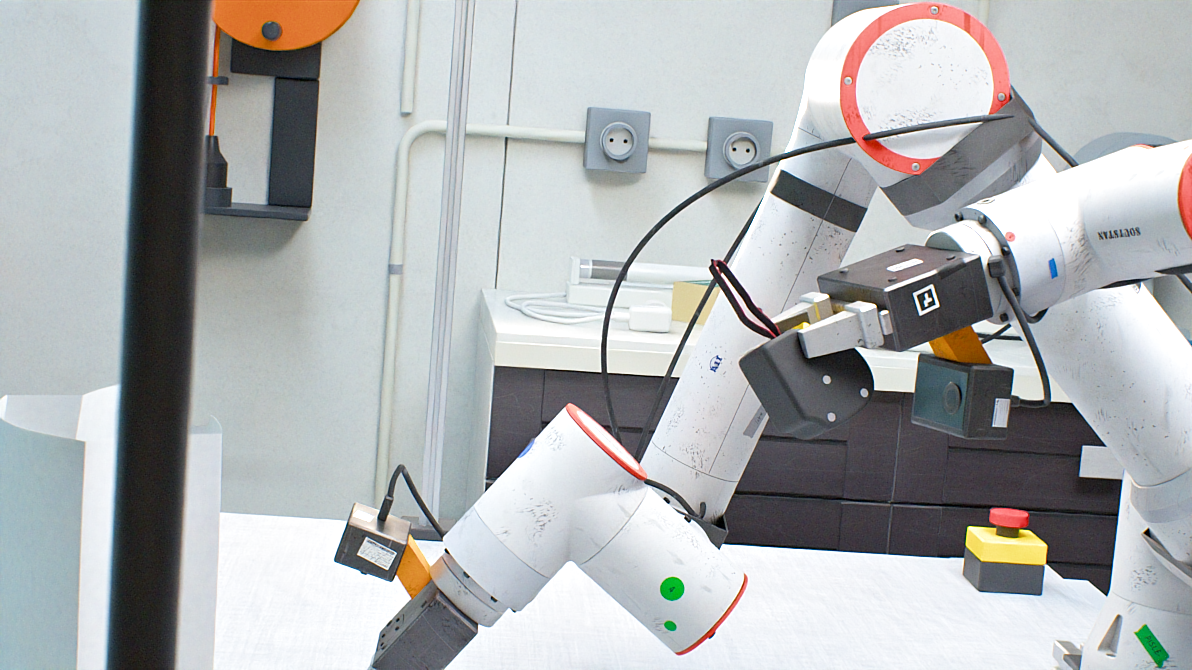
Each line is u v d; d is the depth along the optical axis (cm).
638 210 287.4
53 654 113.2
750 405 158.1
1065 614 205.4
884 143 139.4
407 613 152.3
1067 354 144.8
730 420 157.9
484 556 148.0
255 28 267.8
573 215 286.6
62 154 278.9
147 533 50.7
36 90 277.4
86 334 282.4
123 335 50.5
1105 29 290.3
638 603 149.7
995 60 139.1
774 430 249.3
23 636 115.6
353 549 147.9
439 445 215.7
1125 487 164.2
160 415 50.4
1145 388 144.1
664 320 252.0
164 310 50.0
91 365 283.0
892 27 138.4
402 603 189.7
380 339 286.4
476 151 284.2
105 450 111.4
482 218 285.5
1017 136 139.3
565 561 150.3
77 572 111.2
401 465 151.5
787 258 156.5
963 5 287.9
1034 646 192.3
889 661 183.3
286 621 180.7
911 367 247.8
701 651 181.7
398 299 284.2
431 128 281.3
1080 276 130.0
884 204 290.6
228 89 279.8
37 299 281.1
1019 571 211.8
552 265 287.3
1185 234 119.7
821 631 191.6
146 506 50.6
